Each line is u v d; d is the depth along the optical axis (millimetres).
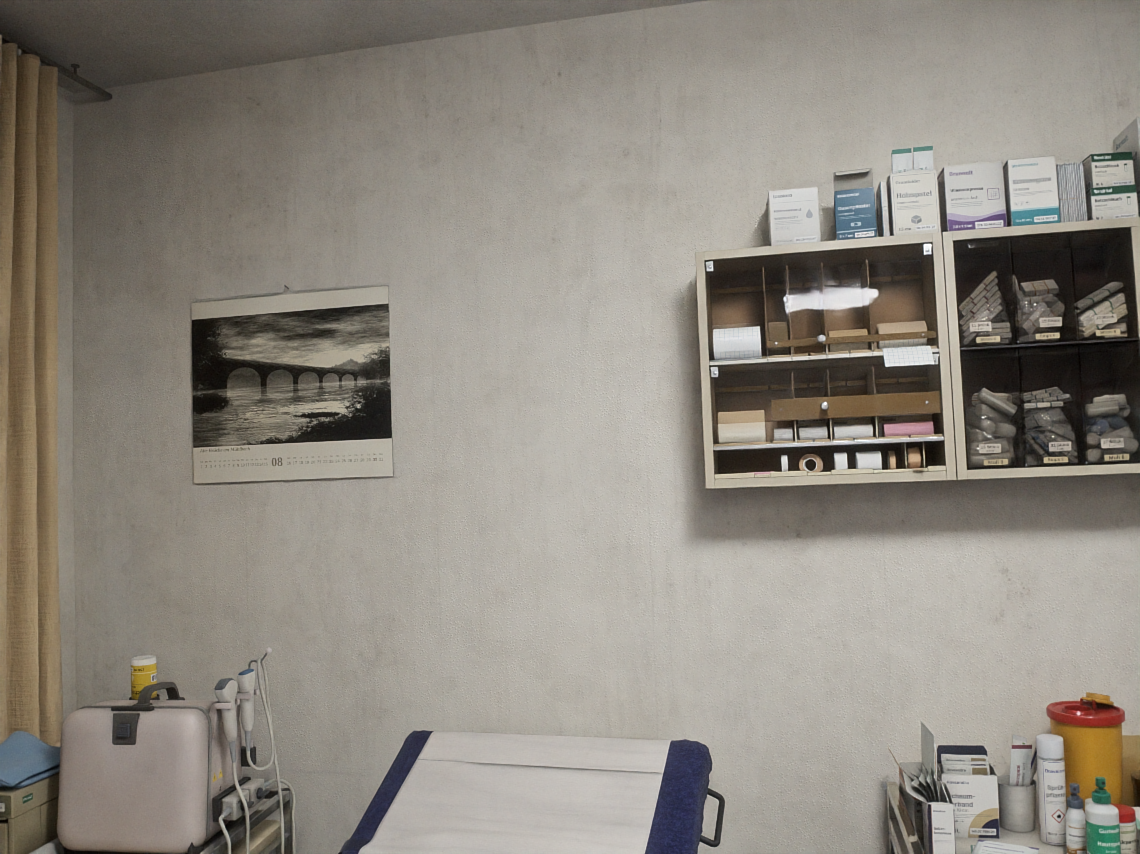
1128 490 2029
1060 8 2104
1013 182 1952
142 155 2593
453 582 2343
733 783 2177
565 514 2291
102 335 2592
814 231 2043
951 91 2147
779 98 2230
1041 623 2054
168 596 2510
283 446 2448
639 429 2263
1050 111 2099
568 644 2274
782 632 2170
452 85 2407
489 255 2364
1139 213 1932
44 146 2338
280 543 2447
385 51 2451
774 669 2170
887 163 2170
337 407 2421
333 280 2451
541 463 2310
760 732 2170
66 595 2541
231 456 2478
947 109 2147
